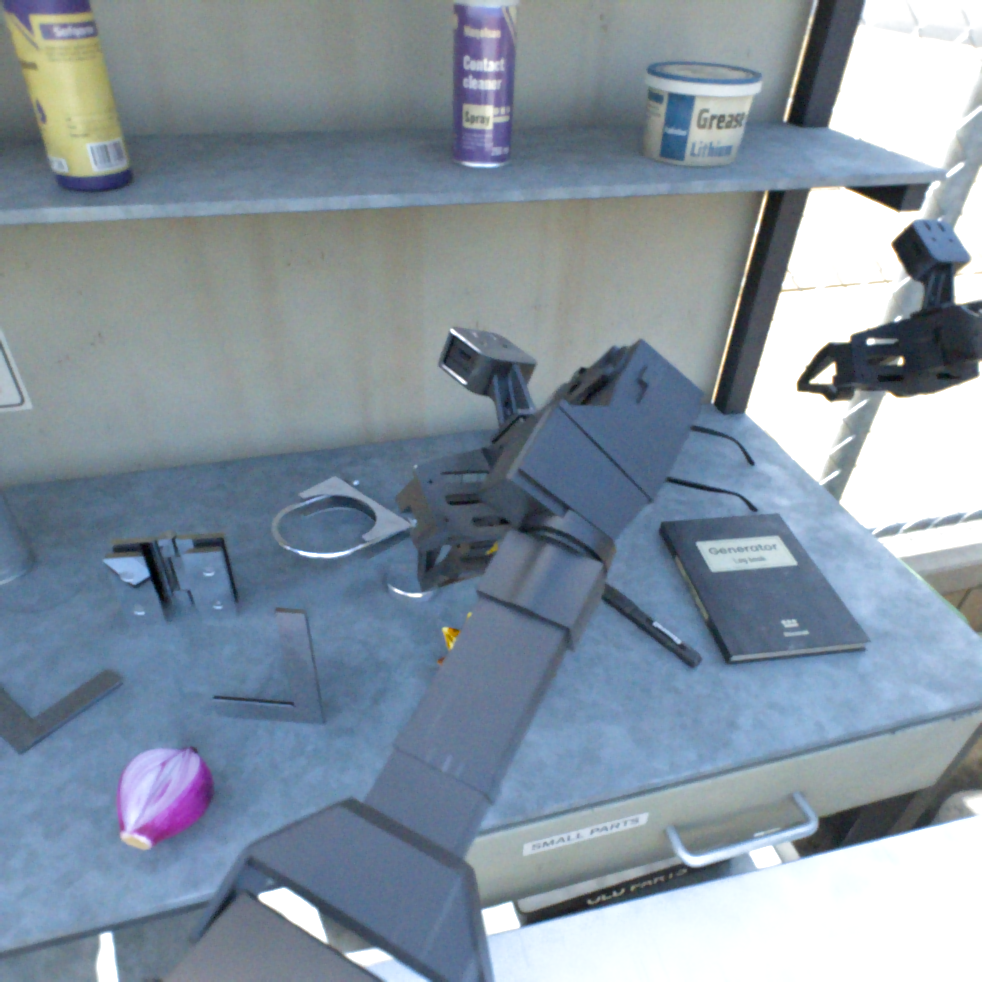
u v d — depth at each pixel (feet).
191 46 2.372
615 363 1.220
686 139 2.365
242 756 2.168
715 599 2.678
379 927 0.826
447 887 0.840
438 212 2.904
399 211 2.861
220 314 2.915
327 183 2.120
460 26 2.099
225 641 2.506
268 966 0.818
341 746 2.207
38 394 2.913
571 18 2.618
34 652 2.439
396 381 3.308
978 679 2.499
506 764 0.963
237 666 2.426
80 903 1.833
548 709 2.339
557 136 2.694
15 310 2.705
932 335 2.008
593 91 2.787
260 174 2.166
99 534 2.907
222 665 2.427
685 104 2.307
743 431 3.685
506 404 1.473
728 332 3.643
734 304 3.551
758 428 3.713
